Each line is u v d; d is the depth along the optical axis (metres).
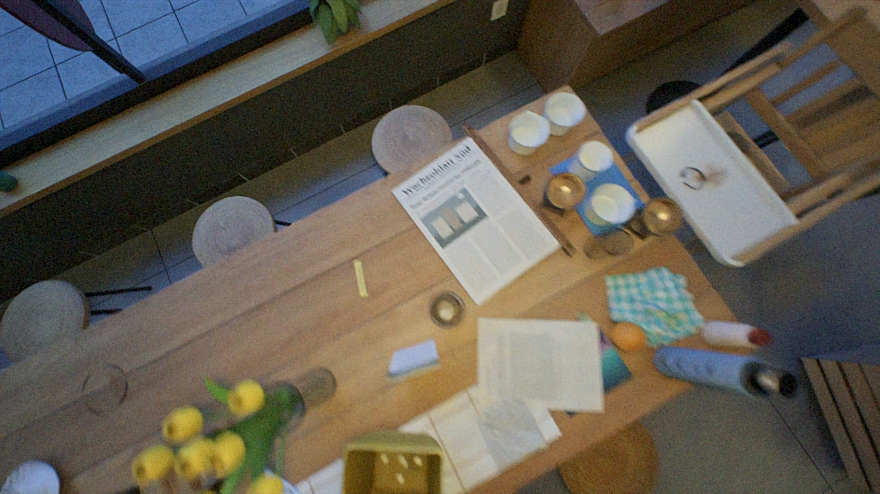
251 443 0.480
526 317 0.735
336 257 0.779
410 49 1.377
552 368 0.709
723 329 0.667
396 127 1.164
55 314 1.082
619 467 0.931
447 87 1.705
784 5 1.720
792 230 0.754
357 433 0.702
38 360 0.759
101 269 1.587
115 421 0.727
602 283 0.743
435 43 1.414
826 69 0.798
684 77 1.663
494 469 0.678
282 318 0.756
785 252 1.476
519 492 1.333
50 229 1.315
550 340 0.722
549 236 0.755
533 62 1.639
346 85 1.385
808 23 1.694
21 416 0.737
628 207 0.723
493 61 1.724
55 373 0.752
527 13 1.509
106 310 1.190
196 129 1.225
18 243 1.301
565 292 0.743
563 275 0.750
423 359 0.612
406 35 1.302
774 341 1.405
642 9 1.226
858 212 1.497
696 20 1.552
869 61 0.734
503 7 1.406
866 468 1.194
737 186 0.794
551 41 1.455
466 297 0.749
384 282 0.763
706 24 1.717
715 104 0.852
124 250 1.602
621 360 0.707
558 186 0.742
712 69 1.665
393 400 0.712
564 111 0.821
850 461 1.238
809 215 0.759
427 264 0.767
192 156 1.330
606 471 0.930
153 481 0.700
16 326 1.078
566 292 0.742
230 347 0.748
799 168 1.548
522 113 0.832
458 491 0.672
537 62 1.611
